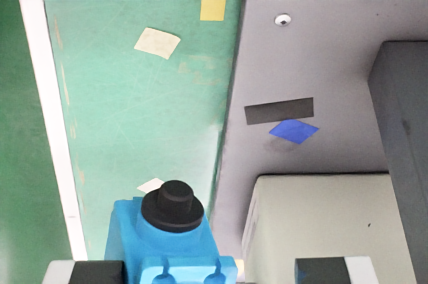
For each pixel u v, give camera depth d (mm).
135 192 507
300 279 137
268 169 469
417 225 324
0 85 1634
